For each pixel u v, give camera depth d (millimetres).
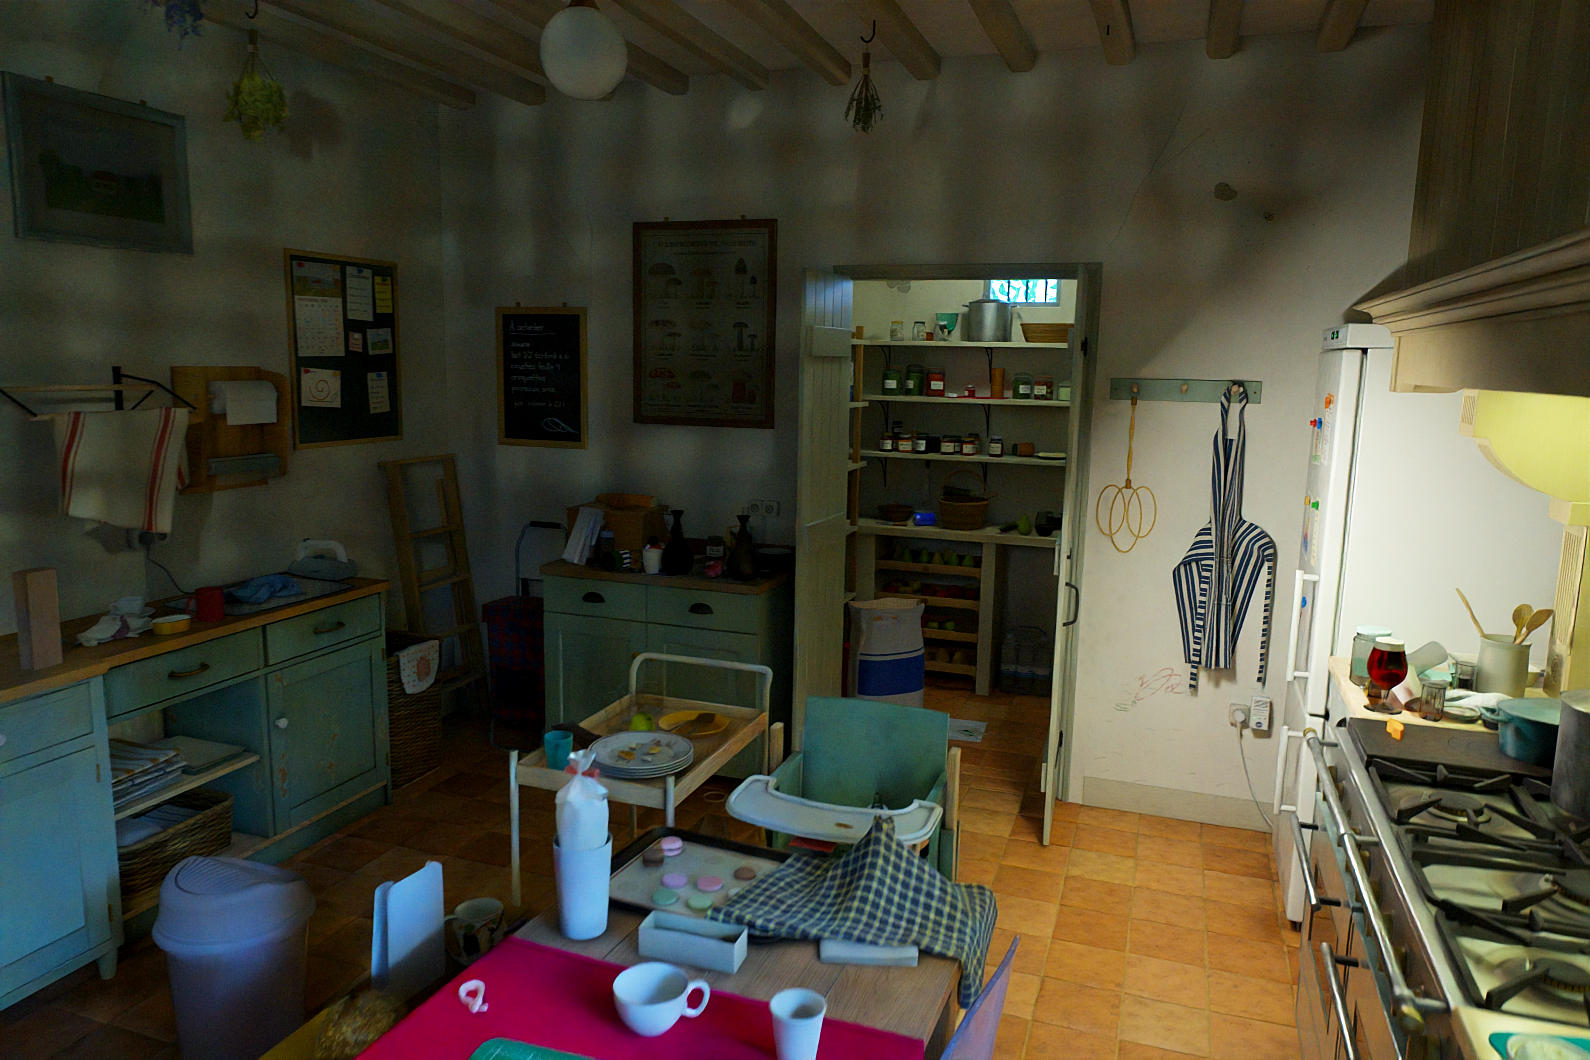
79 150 3321
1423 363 2528
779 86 4336
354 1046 1928
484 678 5119
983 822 4141
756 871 2087
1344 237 3744
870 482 6146
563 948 1813
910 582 6014
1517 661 2754
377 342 4606
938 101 4136
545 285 4819
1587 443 2636
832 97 4270
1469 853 1992
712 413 4628
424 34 3941
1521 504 2995
